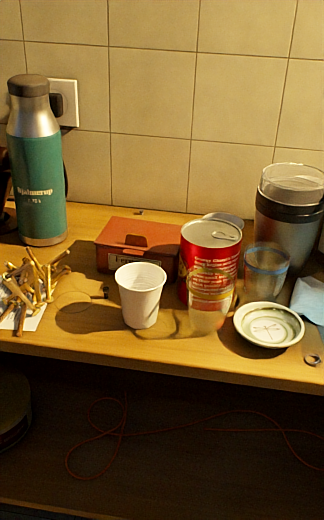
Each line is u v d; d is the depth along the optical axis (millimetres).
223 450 1084
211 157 974
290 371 683
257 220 826
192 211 1040
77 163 1025
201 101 922
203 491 1004
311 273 877
